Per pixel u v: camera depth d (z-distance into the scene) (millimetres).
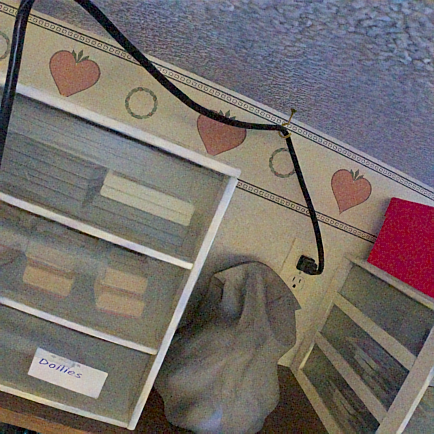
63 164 345
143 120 588
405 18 209
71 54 555
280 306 456
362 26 241
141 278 395
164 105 590
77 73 561
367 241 682
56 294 372
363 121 466
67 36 549
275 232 652
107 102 575
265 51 367
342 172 653
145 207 367
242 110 610
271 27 304
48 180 342
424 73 266
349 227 671
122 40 329
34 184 341
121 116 582
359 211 669
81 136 579
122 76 572
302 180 570
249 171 627
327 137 638
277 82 458
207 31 373
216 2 295
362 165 656
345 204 663
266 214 645
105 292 379
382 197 672
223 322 421
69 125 573
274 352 412
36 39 542
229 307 442
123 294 391
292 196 645
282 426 492
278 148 629
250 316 414
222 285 485
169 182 611
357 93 376
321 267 575
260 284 453
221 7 302
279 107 587
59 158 344
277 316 448
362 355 550
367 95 369
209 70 530
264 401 401
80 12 465
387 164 664
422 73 268
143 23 422
